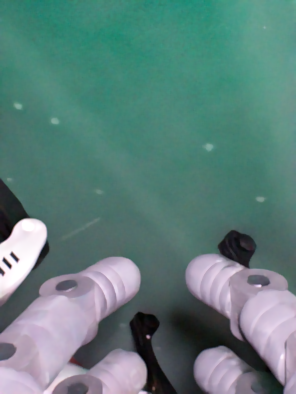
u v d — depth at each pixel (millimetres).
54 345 143
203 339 591
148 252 494
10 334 141
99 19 334
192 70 351
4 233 363
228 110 369
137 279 180
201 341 594
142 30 336
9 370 127
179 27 331
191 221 456
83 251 506
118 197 446
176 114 377
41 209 470
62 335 147
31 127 404
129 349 628
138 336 552
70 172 433
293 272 487
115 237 485
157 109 377
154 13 327
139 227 470
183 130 387
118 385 183
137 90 367
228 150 395
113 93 372
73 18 336
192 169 413
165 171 418
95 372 186
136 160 414
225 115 373
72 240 496
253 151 392
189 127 384
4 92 384
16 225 352
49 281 168
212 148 395
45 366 139
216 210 442
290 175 404
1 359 131
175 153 403
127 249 495
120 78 362
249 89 356
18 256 337
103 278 171
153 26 333
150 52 346
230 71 348
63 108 387
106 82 366
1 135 414
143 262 506
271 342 140
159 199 442
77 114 389
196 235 468
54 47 353
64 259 519
